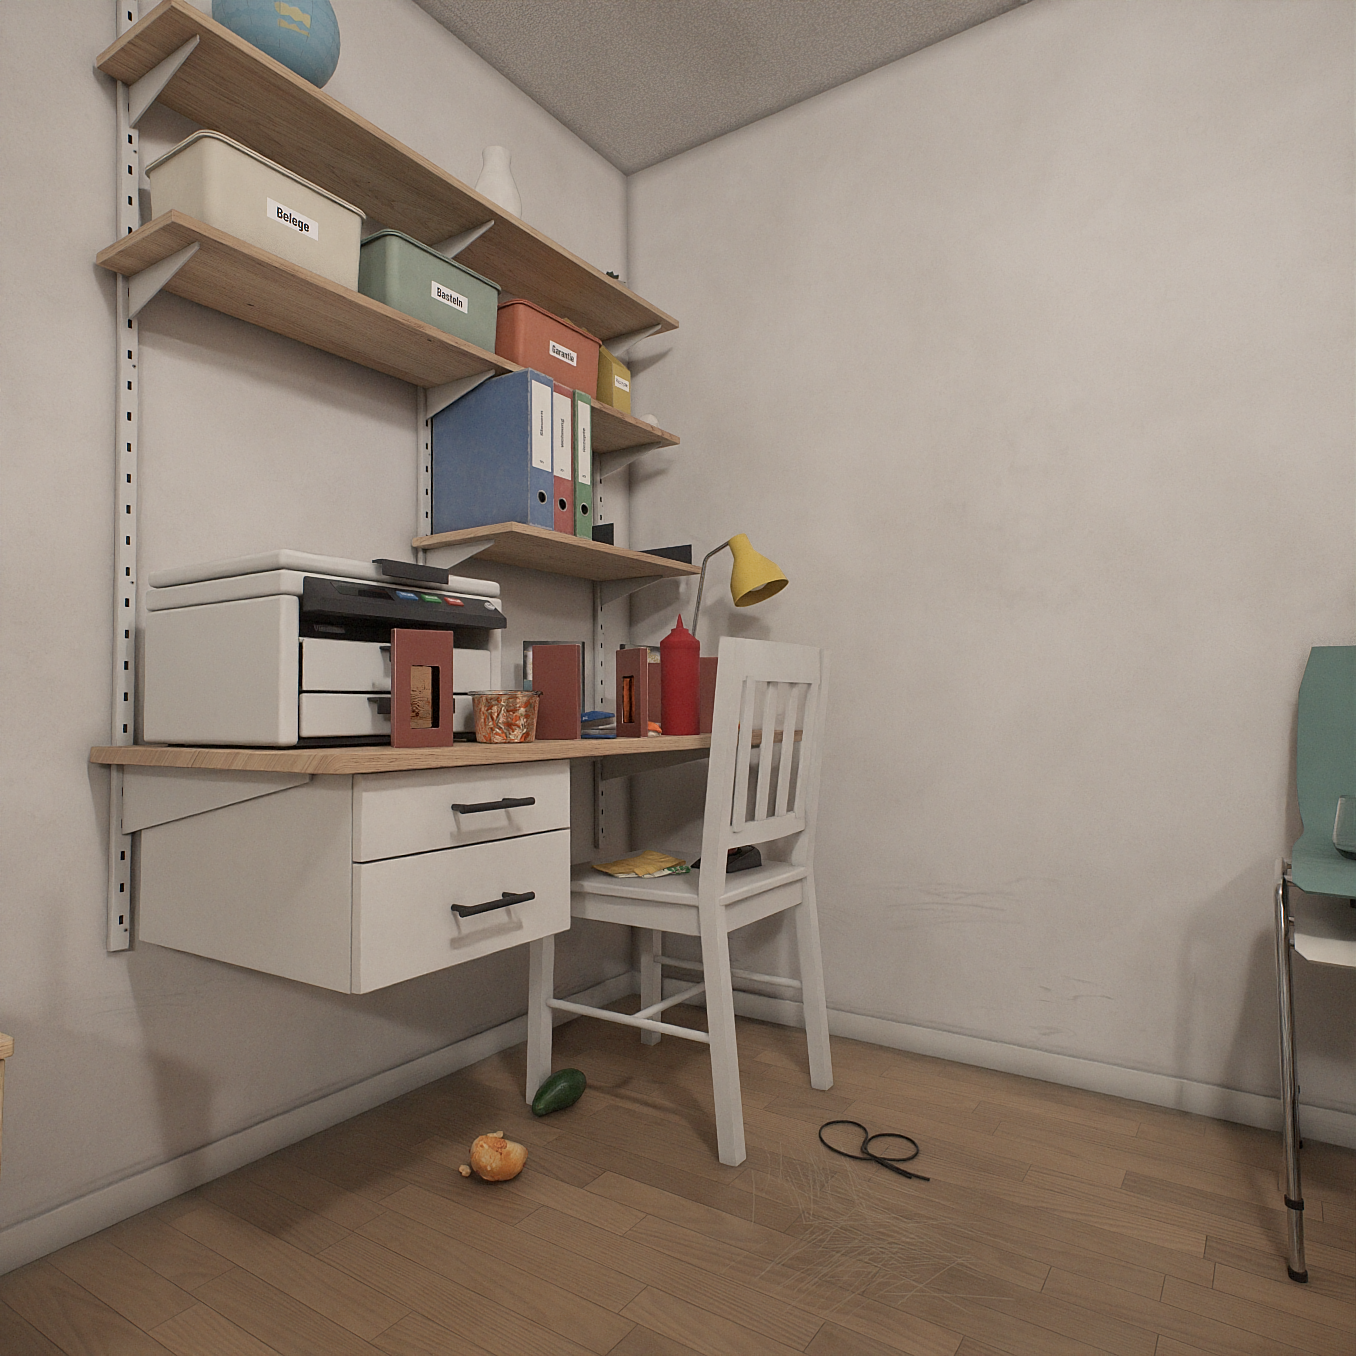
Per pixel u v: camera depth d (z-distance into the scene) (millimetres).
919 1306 1201
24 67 1372
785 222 2332
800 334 2299
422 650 1238
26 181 1367
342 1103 1749
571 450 1921
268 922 1217
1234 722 1752
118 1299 1238
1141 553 1850
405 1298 1226
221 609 1256
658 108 2336
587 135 2442
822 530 2249
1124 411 1876
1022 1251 1321
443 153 2048
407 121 1966
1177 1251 1323
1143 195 1870
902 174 2160
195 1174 1517
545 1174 1543
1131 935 1841
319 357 1766
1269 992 1711
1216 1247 1334
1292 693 1703
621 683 1656
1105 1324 1169
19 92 1365
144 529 1486
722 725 1600
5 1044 933
